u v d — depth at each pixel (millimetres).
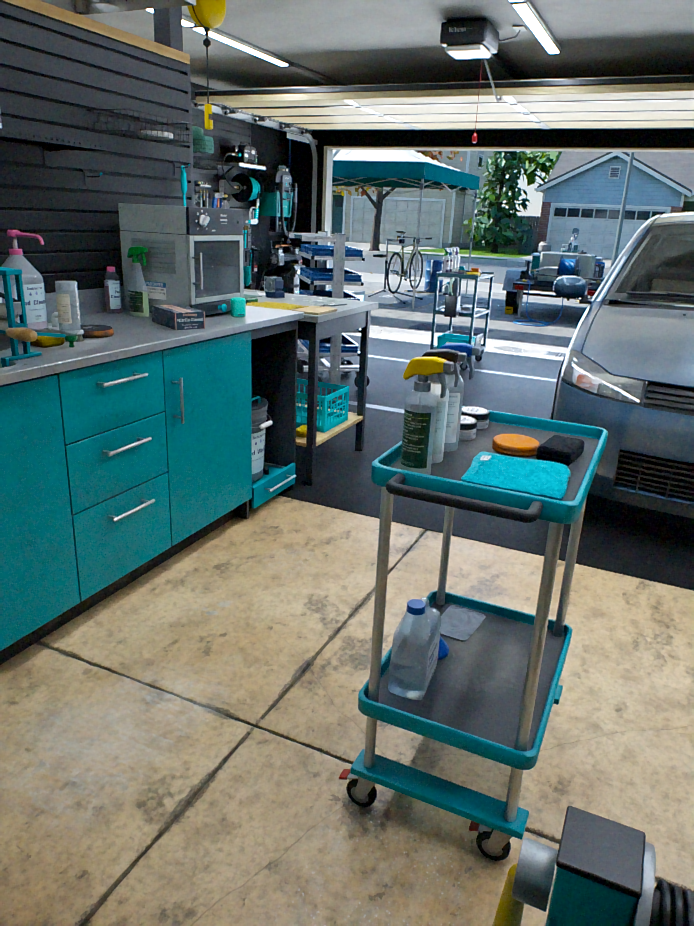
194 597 2499
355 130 8188
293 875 1466
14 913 1360
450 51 4319
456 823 1612
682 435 2786
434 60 5354
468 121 6751
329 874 1472
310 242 8844
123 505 2341
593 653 2283
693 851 1569
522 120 6518
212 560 2769
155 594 2506
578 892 442
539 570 2817
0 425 1839
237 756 1779
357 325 3776
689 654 2303
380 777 1562
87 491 2175
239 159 7406
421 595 2586
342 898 1421
